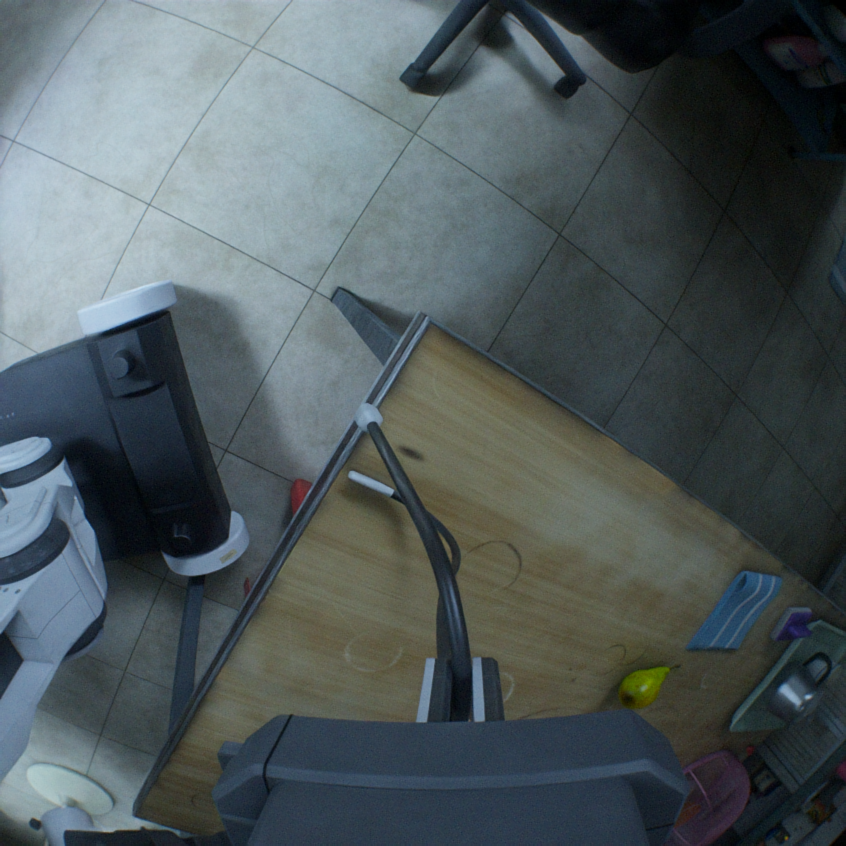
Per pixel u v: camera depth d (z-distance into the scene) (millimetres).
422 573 499
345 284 1133
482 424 460
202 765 546
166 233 1018
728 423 1484
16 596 471
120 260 1015
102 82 862
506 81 1036
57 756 1442
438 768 104
